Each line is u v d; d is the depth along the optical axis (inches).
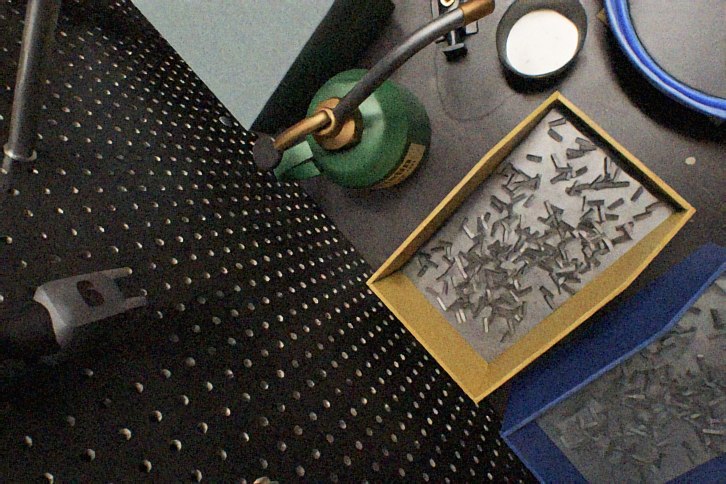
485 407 12.32
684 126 9.79
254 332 8.30
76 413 5.21
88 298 5.08
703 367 9.30
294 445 7.06
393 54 7.98
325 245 12.75
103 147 9.08
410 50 7.81
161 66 13.82
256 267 9.78
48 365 5.37
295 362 8.53
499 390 12.57
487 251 11.23
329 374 8.89
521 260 10.86
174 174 10.15
